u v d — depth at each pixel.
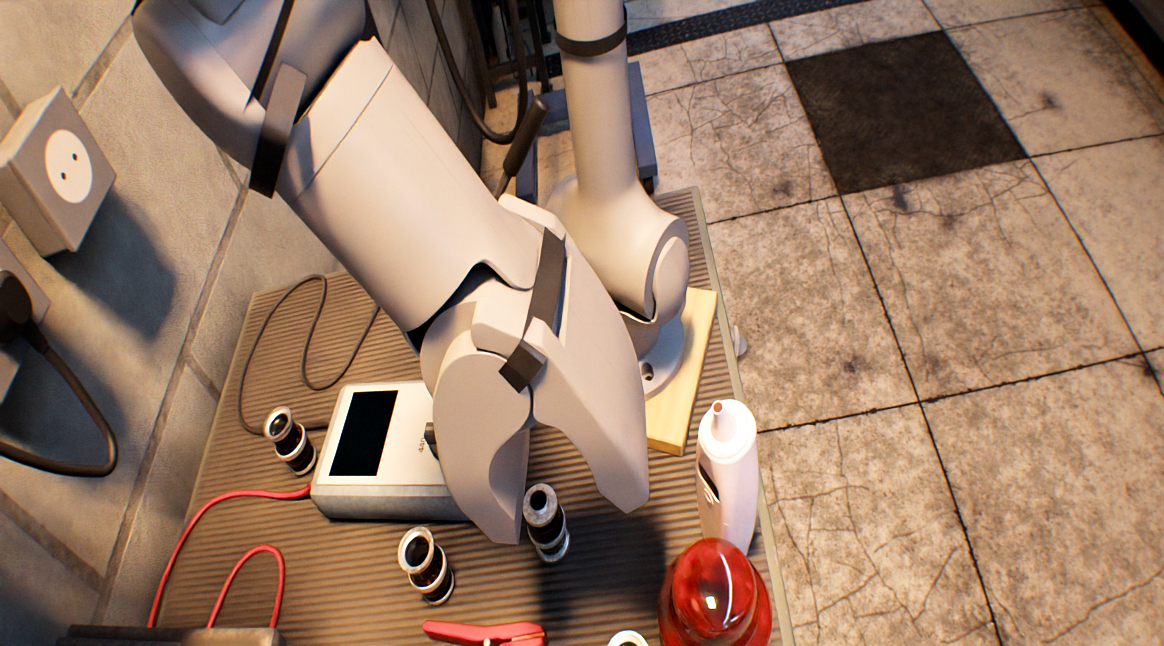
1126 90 1.744
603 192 0.449
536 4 2.558
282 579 0.555
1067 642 1.071
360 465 0.551
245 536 0.595
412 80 1.614
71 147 0.500
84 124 0.517
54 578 0.482
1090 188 1.591
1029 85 1.854
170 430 0.646
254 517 0.605
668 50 2.402
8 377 0.422
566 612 0.483
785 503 1.372
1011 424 1.323
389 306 0.266
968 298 1.518
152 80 0.669
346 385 0.614
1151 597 1.052
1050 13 2.016
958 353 1.448
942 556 1.224
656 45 2.432
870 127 1.927
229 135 0.220
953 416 1.371
